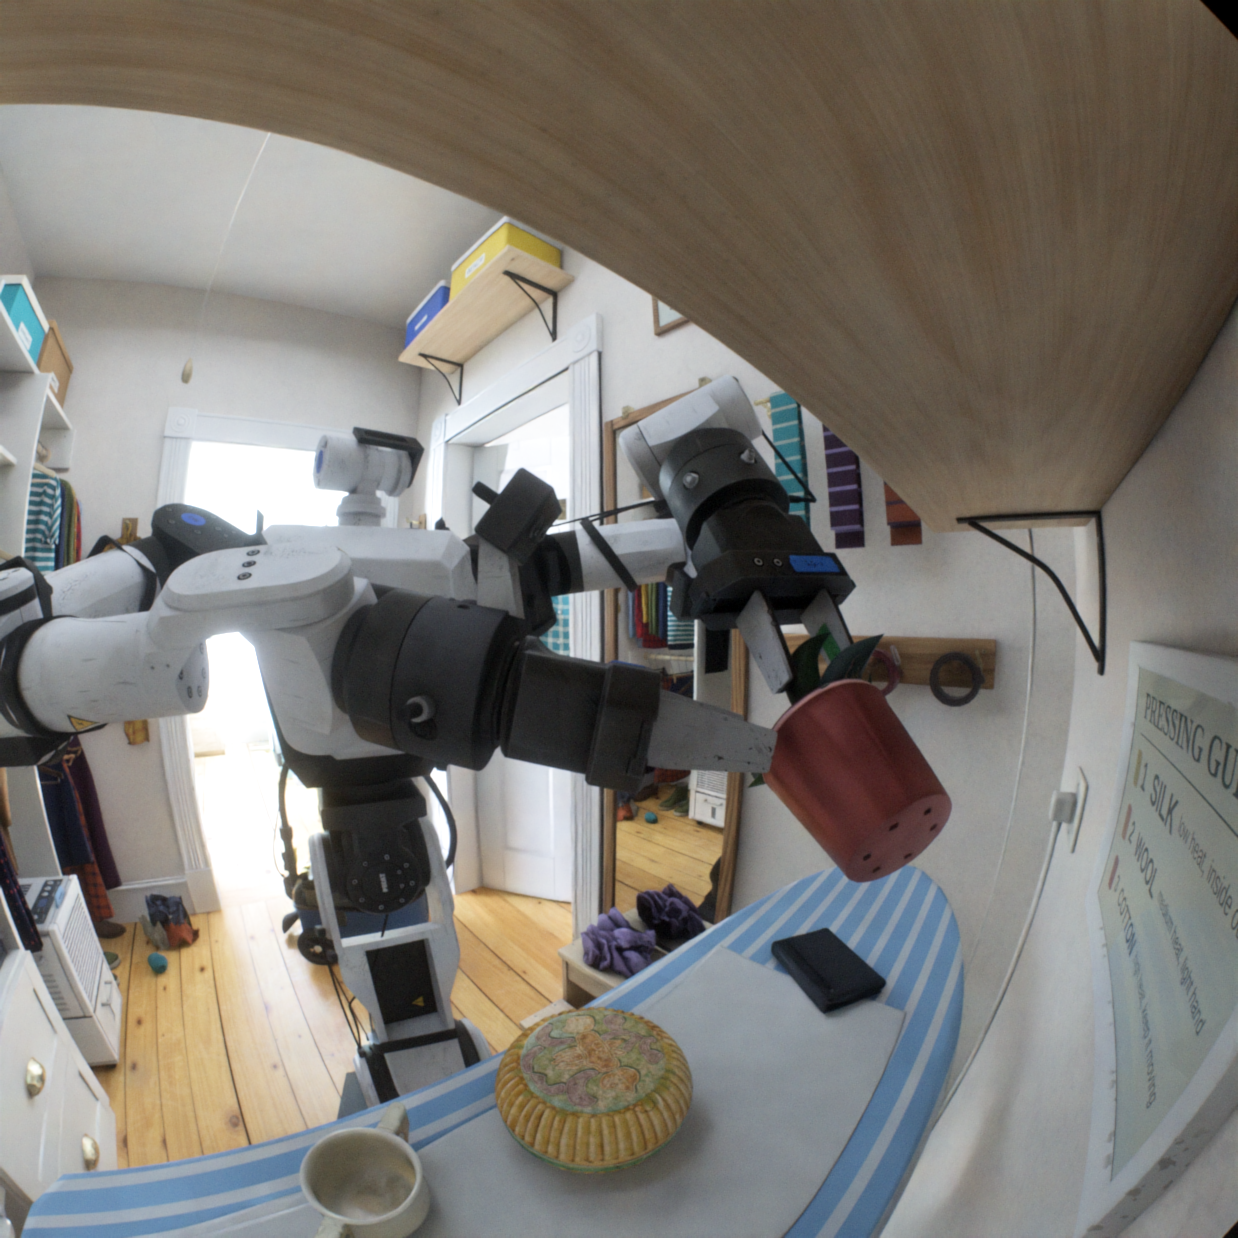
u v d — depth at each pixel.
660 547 0.645
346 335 1.948
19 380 0.735
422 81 0.059
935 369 0.169
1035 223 0.070
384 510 0.547
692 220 0.108
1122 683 0.262
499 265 1.234
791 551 0.303
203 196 0.963
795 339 0.169
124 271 1.149
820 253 0.114
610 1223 0.173
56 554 1.017
